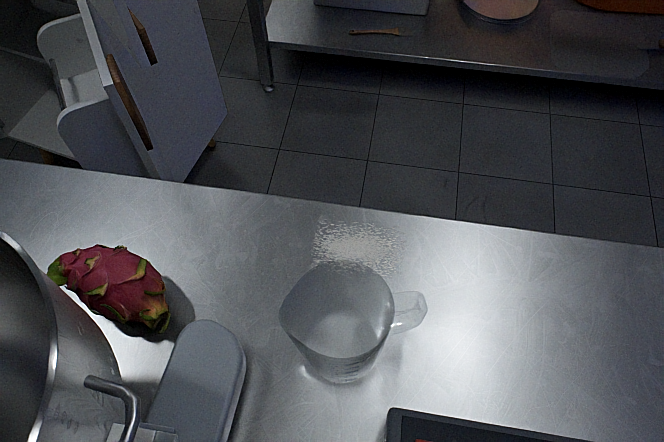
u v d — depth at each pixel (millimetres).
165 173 1223
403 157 1806
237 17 2177
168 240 653
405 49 1783
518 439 492
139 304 555
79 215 673
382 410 548
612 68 1722
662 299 604
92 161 954
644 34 1801
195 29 1391
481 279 620
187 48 1383
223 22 2163
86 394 345
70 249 649
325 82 1987
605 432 534
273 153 1824
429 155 1809
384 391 558
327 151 1824
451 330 590
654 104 1907
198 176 1780
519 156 1801
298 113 1912
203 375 519
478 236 649
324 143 1842
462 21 1848
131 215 672
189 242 651
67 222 668
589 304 603
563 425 538
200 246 648
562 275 621
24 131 1670
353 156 1812
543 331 588
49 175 705
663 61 1736
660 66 1725
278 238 652
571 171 1766
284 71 2019
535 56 1757
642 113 1887
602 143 1823
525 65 1737
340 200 1723
